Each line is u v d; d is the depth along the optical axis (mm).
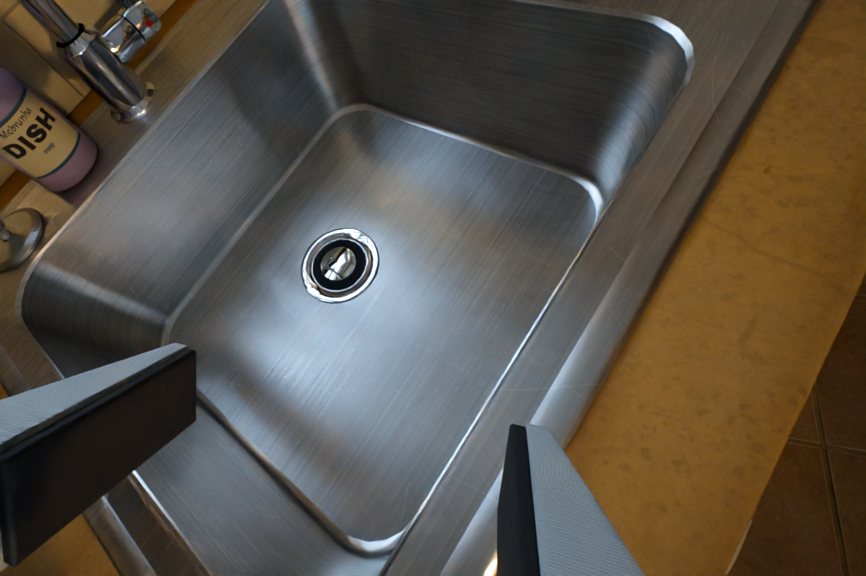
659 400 206
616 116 368
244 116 499
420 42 443
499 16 367
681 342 213
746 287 214
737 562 801
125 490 273
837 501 793
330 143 579
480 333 412
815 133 234
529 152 467
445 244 463
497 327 409
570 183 446
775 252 217
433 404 398
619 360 219
